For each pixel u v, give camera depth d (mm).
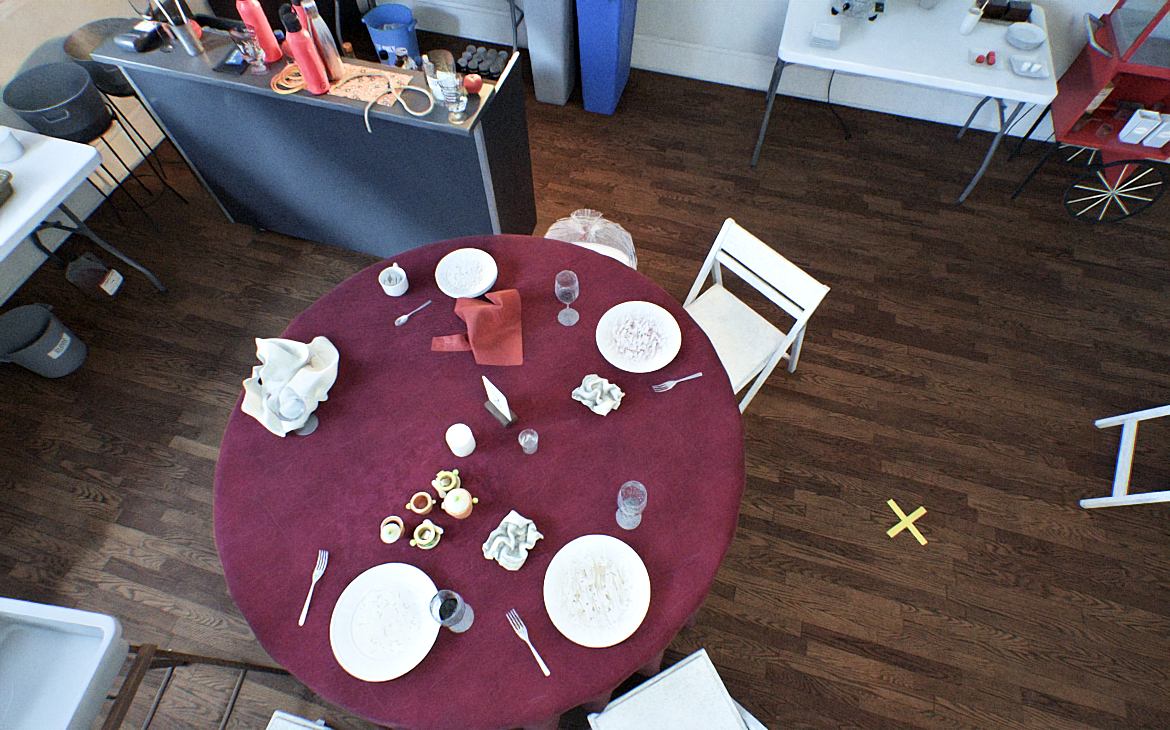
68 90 2734
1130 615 2224
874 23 2878
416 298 2010
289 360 1855
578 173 3404
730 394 1823
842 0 2816
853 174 3409
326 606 1518
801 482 2481
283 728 1653
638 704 1685
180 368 2745
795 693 2091
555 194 3319
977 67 2696
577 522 1629
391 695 1411
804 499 2444
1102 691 2098
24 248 2962
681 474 1700
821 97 3724
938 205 3288
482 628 1493
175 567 2298
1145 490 2469
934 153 3501
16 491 2448
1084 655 2156
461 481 1687
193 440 2565
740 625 2202
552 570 1544
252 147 2484
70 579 2275
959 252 3117
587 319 1970
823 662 2141
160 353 2786
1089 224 3221
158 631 2184
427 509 1608
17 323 2647
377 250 2871
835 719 2052
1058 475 2500
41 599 2238
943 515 2413
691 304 2408
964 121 3599
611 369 1874
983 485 2477
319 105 2075
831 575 2293
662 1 3521
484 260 2061
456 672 1442
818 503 2436
